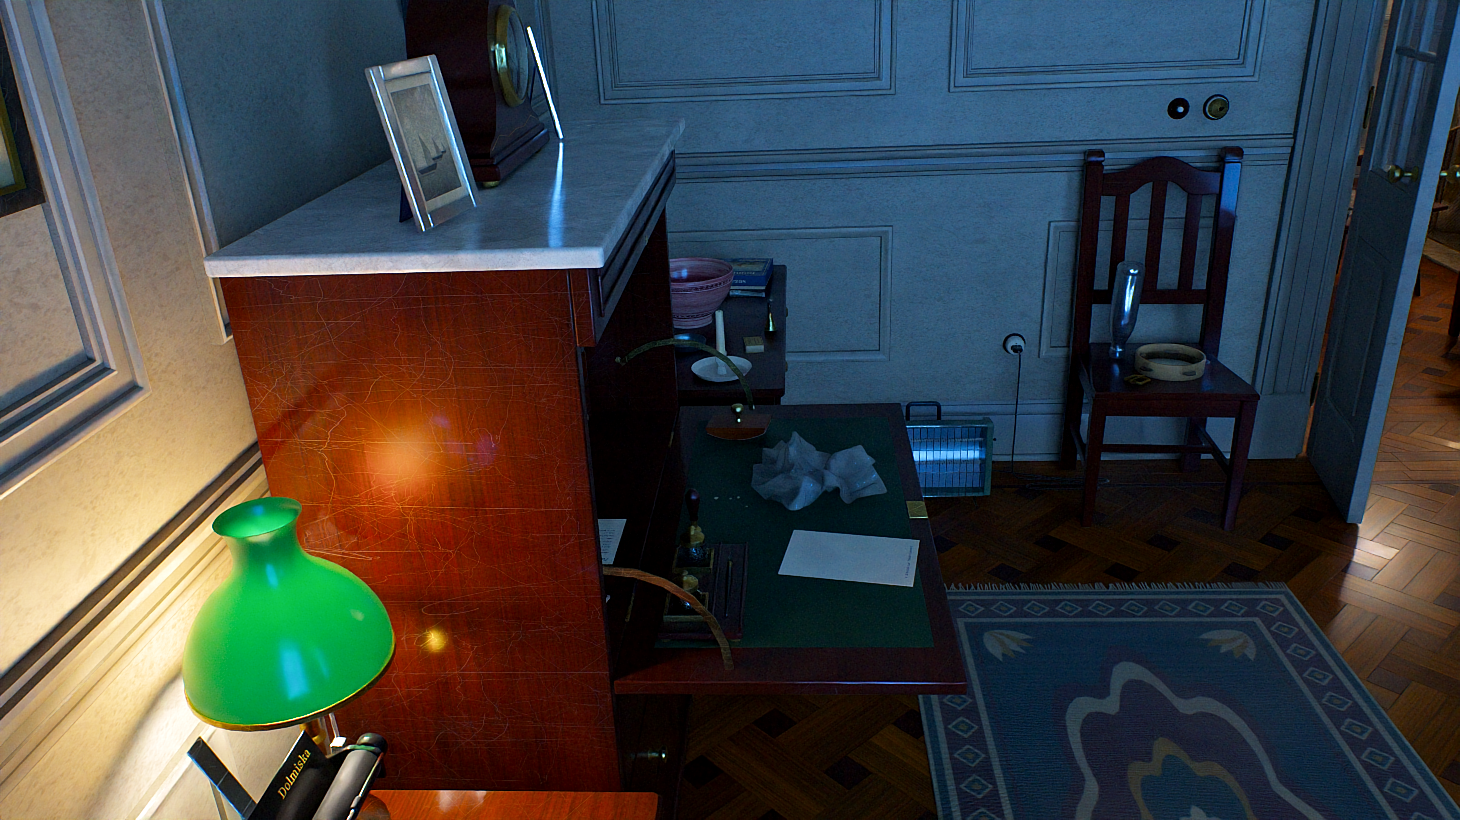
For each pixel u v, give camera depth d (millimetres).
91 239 1097
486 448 1322
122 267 1161
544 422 1303
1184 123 3248
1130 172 3235
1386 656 2632
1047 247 3414
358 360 1284
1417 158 2828
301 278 1246
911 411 3656
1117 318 3227
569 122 2095
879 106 3279
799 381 3658
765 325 2797
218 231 1355
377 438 1325
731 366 2254
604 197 1433
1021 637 2752
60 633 1042
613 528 1842
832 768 2354
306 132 1603
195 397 1297
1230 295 3452
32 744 994
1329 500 3351
